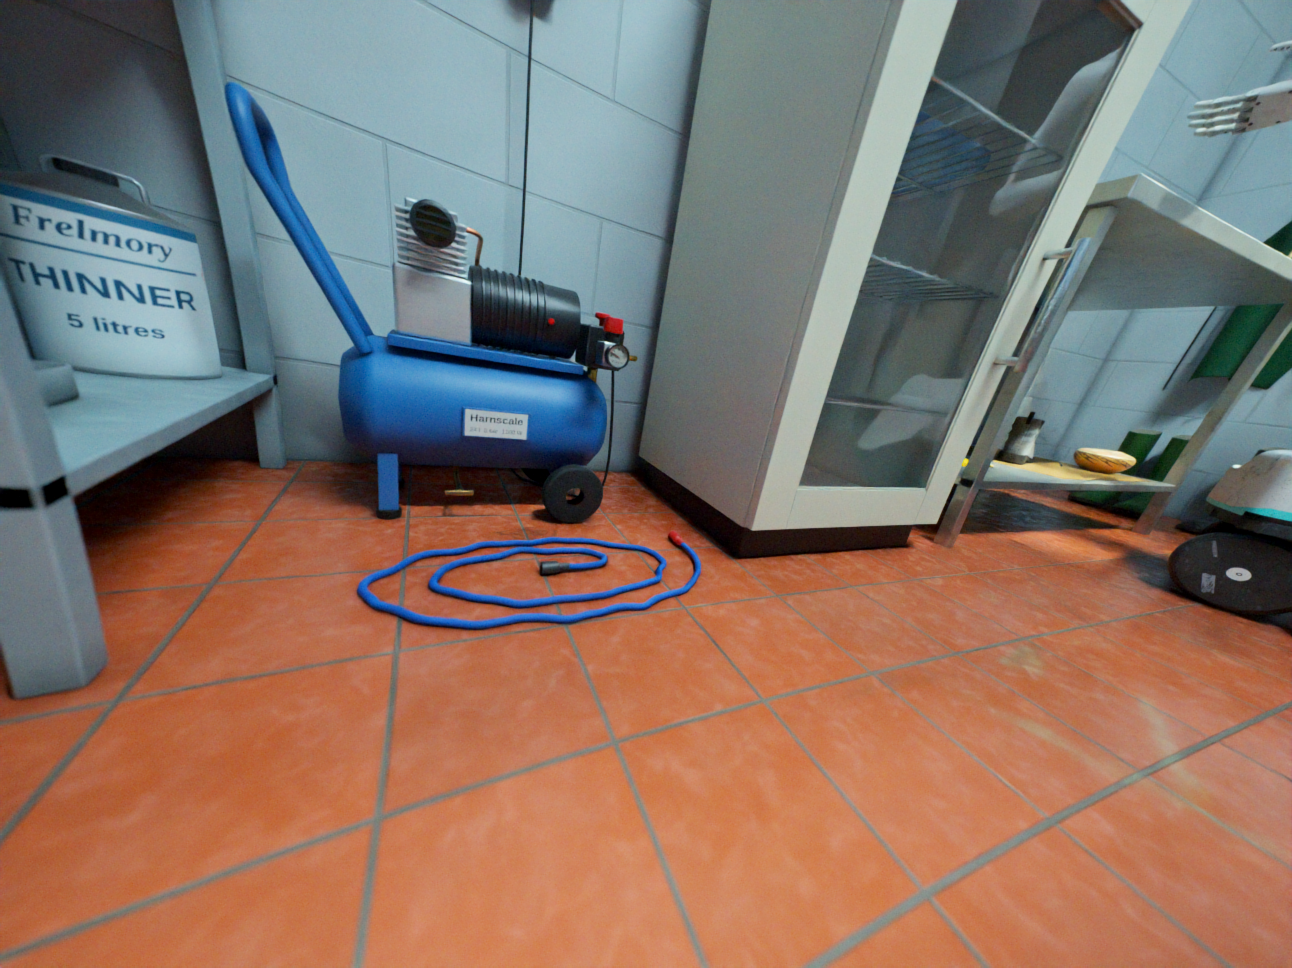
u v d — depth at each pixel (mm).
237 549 687
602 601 701
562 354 951
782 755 488
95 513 728
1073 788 534
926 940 364
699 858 380
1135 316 2355
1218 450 2140
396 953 305
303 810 372
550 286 904
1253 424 2071
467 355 824
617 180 1130
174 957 298
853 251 743
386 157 941
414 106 935
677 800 420
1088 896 426
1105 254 1302
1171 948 405
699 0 1086
